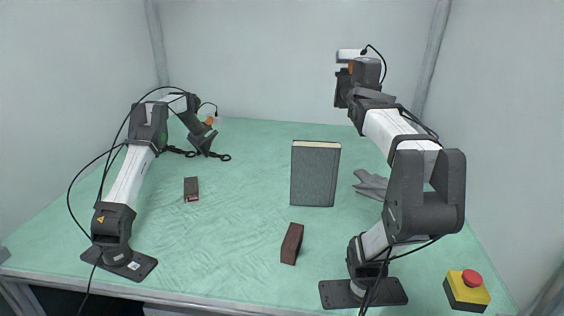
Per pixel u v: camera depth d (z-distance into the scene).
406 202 0.400
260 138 1.412
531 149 0.682
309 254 0.804
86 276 0.730
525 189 0.689
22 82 0.847
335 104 0.772
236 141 1.379
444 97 1.186
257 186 1.073
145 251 0.802
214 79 1.542
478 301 0.648
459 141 1.029
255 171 1.159
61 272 0.738
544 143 0.644
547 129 0.639
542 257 0.622
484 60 0.914
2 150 0.809
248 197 1.016
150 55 1.458
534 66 0.695
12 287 0.818
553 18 0.650
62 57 0.969
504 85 0.803
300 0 1.308
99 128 1.161
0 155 0.805
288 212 0.952
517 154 0.727
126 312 1.363
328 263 0.779
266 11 1.349
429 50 1.297
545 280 0.559
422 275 0.752
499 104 0.818
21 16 0.828
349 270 0.659
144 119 0.872
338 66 1.423
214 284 0.718
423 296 0.701
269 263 0.775
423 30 1.298
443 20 1.235
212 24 1.409
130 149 0.813
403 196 0.399
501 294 0.710
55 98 0.956
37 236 0.841
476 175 0.902
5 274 0.759
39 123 0.909
